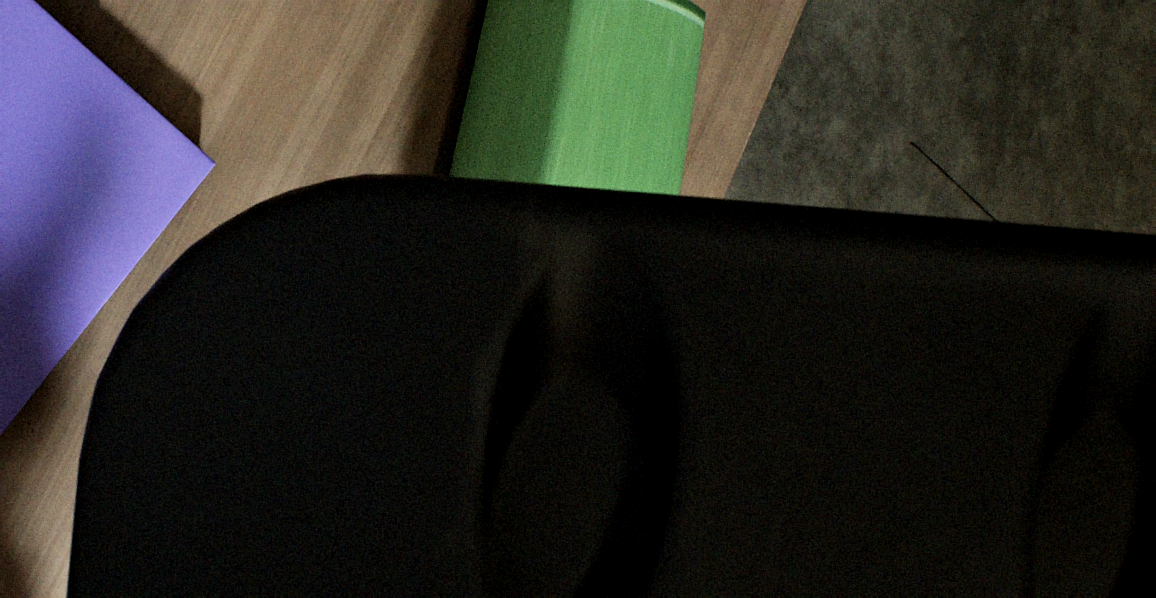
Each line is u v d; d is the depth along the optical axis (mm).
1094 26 1847
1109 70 1874
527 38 313
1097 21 1851
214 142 321
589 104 300
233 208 324
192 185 308
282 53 327
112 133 299
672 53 309
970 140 1717
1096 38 1851
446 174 350
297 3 328
